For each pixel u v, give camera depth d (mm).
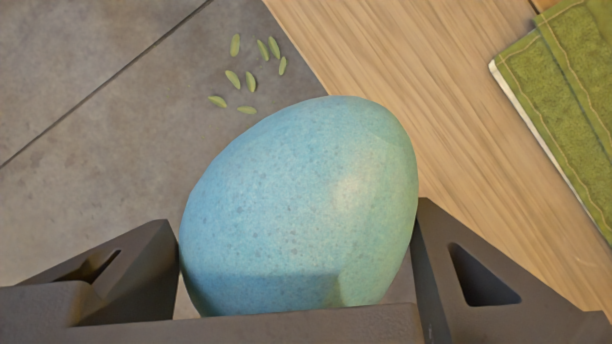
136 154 1232
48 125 1238
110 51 1200
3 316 79
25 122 1241
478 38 375
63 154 1246
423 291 121
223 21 1171
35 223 1277
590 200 377
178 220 1248
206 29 1176
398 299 1236
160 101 1209
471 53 377
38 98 1230
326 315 74
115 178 1245
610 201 375
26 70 1222
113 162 1239
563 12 351
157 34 1186
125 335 74
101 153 1238
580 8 349
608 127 361
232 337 73
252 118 1198
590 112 360
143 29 1187
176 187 1236
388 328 72
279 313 75
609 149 363
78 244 1277
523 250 395
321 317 74
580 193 376
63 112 1230
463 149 387
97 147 1237
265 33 1168
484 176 389
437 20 375
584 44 353
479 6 371
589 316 96
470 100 382
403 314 73
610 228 378
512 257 396
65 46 1206
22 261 1295
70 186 1256
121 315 95
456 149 388
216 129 1208
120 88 1211
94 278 108
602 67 355
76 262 105
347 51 383
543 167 385
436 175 392
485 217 393
